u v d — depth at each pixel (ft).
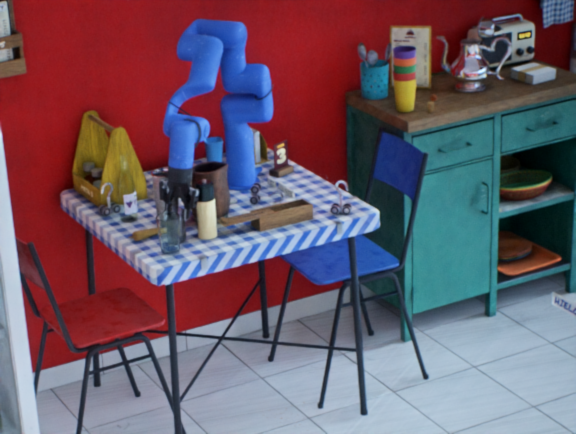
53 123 16.322
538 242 19.409
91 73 16.304
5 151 16.191
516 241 19.209
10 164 16.274
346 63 17.733
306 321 18.752
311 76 17.581
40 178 16.498
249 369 17.683
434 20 18.069
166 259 14.668
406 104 17.005
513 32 18.180
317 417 16.549
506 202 18.233
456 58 18.426
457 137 17.232
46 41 15.931
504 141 17.575
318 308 18.897
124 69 16.463
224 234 15.151
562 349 17.641
